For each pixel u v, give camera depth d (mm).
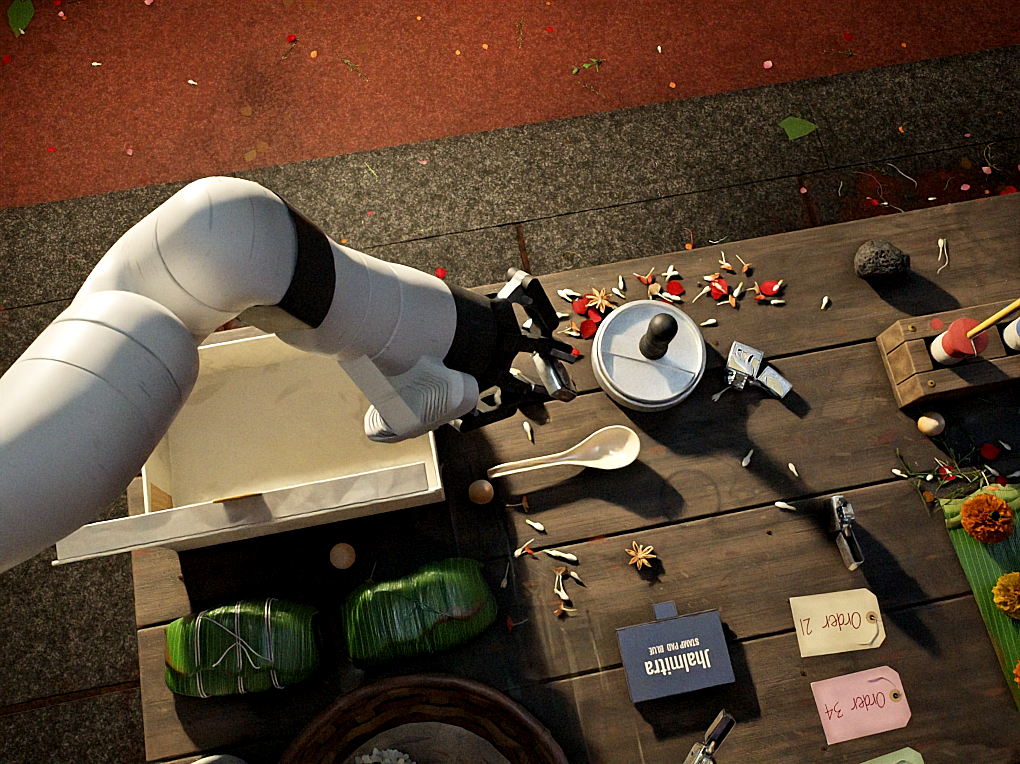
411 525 985
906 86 1993
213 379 1025
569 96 1976
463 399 556
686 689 922
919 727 932
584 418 1023
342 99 1965
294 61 1991
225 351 970
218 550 974
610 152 1934
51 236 1857
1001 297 1074
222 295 453
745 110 1969
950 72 2005
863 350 1052
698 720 931
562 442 1014
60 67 1978
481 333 609
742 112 1967
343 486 704
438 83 1980
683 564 977
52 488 354
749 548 983
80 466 361
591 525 988
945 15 2053
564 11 2040
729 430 1021
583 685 939
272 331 512
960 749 926
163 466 971
